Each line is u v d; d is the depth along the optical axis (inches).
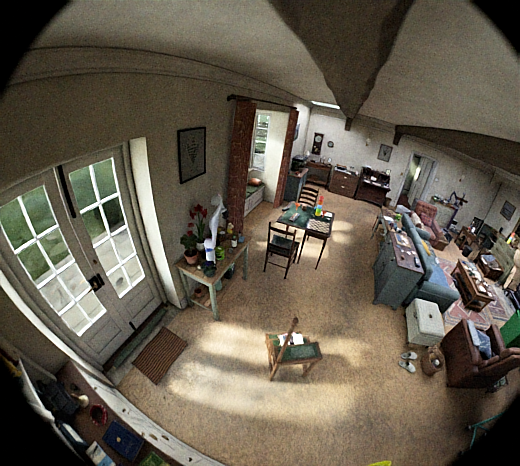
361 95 35.35
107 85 30.67
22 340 19.16
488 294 87.31
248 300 103.58
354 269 133.48
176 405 52.50
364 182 218.83
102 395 31.70
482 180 174.54
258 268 125.48
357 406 57.83
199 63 49.71
